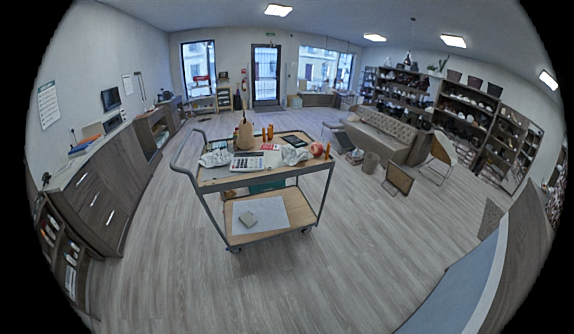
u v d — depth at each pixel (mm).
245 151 887
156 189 1464
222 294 728
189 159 2094
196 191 581
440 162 2478
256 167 730
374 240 1173
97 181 614
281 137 1067
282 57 4374
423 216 1359
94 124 678
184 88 3742
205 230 1160
